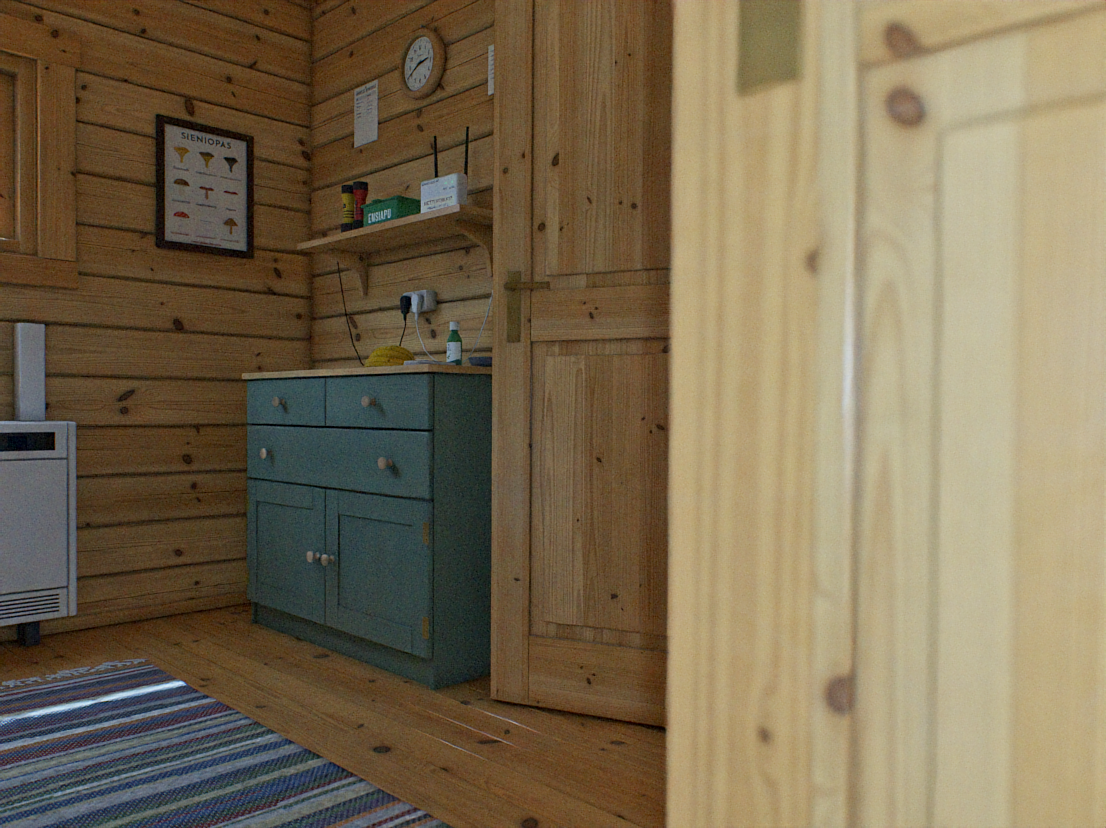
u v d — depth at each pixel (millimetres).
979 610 391
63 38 2841
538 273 2161
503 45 2181
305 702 2212
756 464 461
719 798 478
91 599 2948
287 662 2560
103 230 2955
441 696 2267
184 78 3134
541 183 2154
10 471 2595
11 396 2774
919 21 403
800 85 442
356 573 2541
